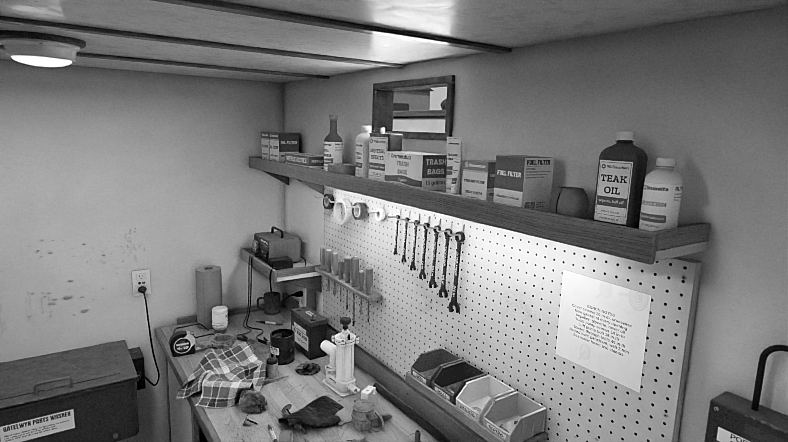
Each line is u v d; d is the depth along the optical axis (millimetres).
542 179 1076
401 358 1699
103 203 2089
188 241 2302
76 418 1765
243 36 1180
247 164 2395
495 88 1286
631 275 991
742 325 859
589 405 1095
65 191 2010
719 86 861
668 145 938
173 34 1185
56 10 969
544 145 1171
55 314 2060
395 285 1697
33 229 1972
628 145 917
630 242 820
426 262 1543
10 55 1264
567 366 1135
